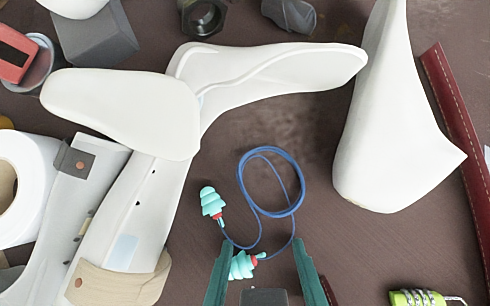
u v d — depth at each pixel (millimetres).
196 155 304
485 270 234
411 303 228
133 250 283
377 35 223
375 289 248
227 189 290
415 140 201
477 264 239
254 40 321
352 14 306
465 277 238
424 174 199
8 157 282
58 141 326
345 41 301
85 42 298
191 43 268
